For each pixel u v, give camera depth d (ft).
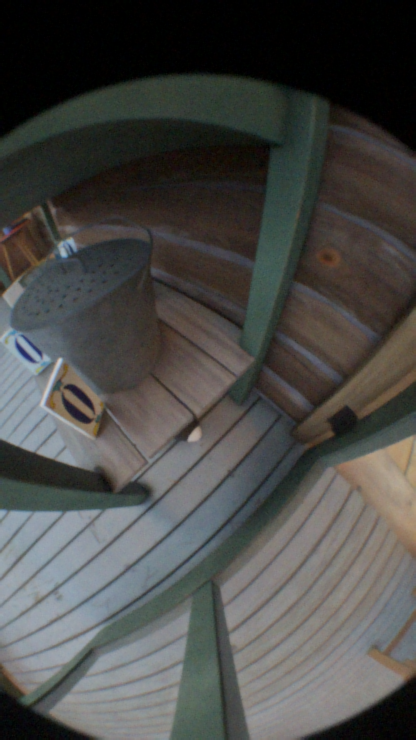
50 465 0.620
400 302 0.519
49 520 1.613
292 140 0.172
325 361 1.183
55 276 0.767
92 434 1.101
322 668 0.714
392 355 0.650
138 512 1.683
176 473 1.823
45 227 3.062
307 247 0.701
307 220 0.512
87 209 1.524
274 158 0.285
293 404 1.759
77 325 0.669
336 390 1.179
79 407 0.956
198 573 1.230
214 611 0.608
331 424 1.332
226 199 0.753
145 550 1.541
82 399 0.977
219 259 1.207
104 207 1.352
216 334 1.433
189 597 0.923
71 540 1.557
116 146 0.203
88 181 1.037
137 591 1.372
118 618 1.227
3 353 2.668
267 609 1.259
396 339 0.585
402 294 0.485
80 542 1.546
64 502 0.654
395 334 0.577
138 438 1.140
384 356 0.693
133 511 1.688
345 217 0.452
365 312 0.729
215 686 0.182
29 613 1.060
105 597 1.321
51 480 0.556
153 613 0.959
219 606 0.635
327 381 1.276
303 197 0.384
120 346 0.918
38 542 1.500
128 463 1.084
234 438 1.939
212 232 1.024
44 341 0.688
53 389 0.740
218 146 0.417
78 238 2.340
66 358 0.830
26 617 1.014
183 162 0.604
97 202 1.335
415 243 0.268
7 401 2.216
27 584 1.252
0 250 2.891
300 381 1.485
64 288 0.687
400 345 0.583
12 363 2.522
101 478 1.027
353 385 0.970
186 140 0.265
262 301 0.940
